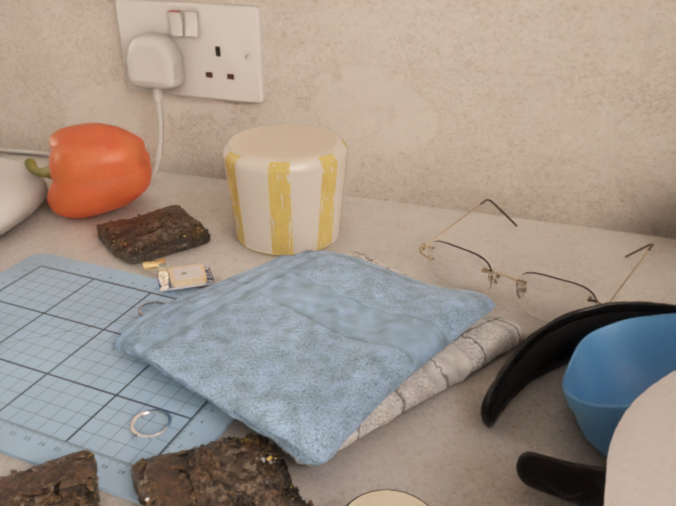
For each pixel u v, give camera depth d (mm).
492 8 552
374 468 343
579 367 370
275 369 364
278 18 611
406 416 377
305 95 636
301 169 502
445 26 570
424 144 621
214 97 657
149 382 399
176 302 440
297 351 379
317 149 521
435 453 352
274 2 606
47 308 468
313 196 517
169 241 542
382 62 600
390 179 647
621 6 523
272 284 439
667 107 544
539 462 316
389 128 625
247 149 521
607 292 493
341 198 549
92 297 481
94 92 708
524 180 607
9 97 745
